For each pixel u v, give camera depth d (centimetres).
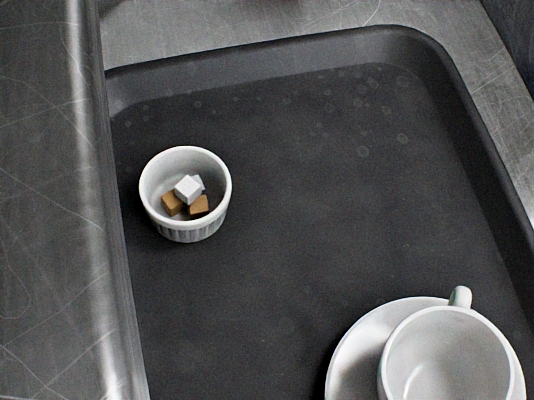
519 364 51.2
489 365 48.4
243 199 59.5
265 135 62.8
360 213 59.2
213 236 57.7
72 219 9.6
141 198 54.9
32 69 10.9
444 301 53.6
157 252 56.8
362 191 60.3
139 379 10.0
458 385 50.3
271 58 65.7
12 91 10.7
